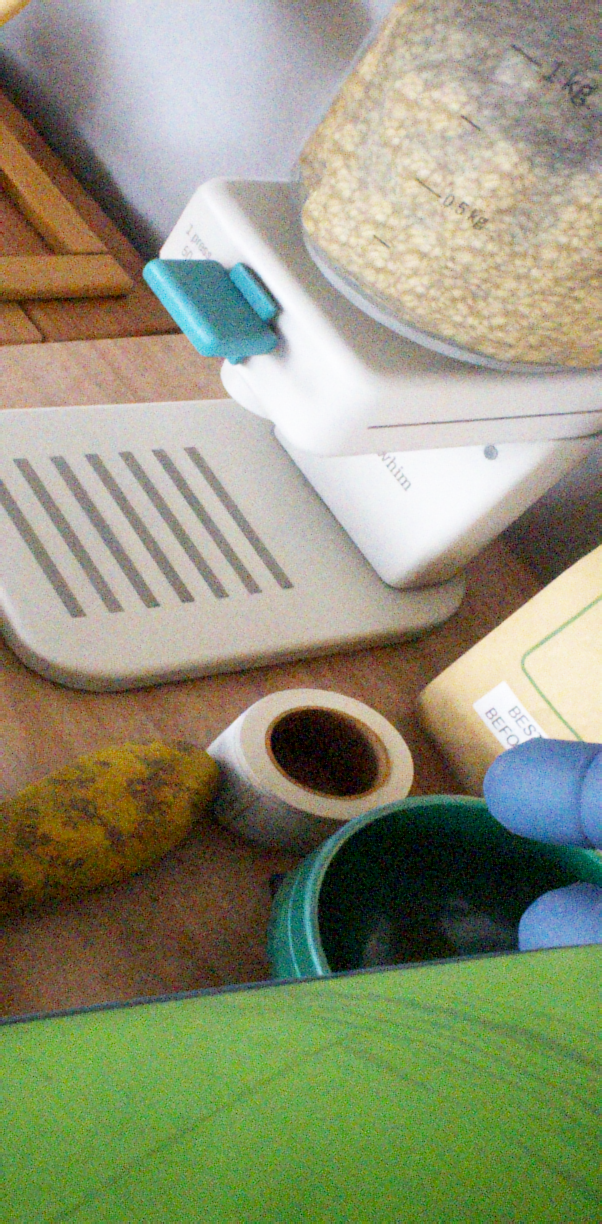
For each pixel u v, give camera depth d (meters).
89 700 0.529
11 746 0.503
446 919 0.501
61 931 0.465
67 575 0.544
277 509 0.612
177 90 0.789
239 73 0.752
